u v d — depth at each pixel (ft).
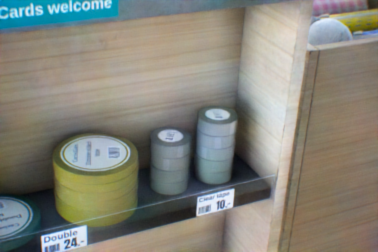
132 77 2.722
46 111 2.614
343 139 3.437
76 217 2.559
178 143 2.695
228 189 2.850
